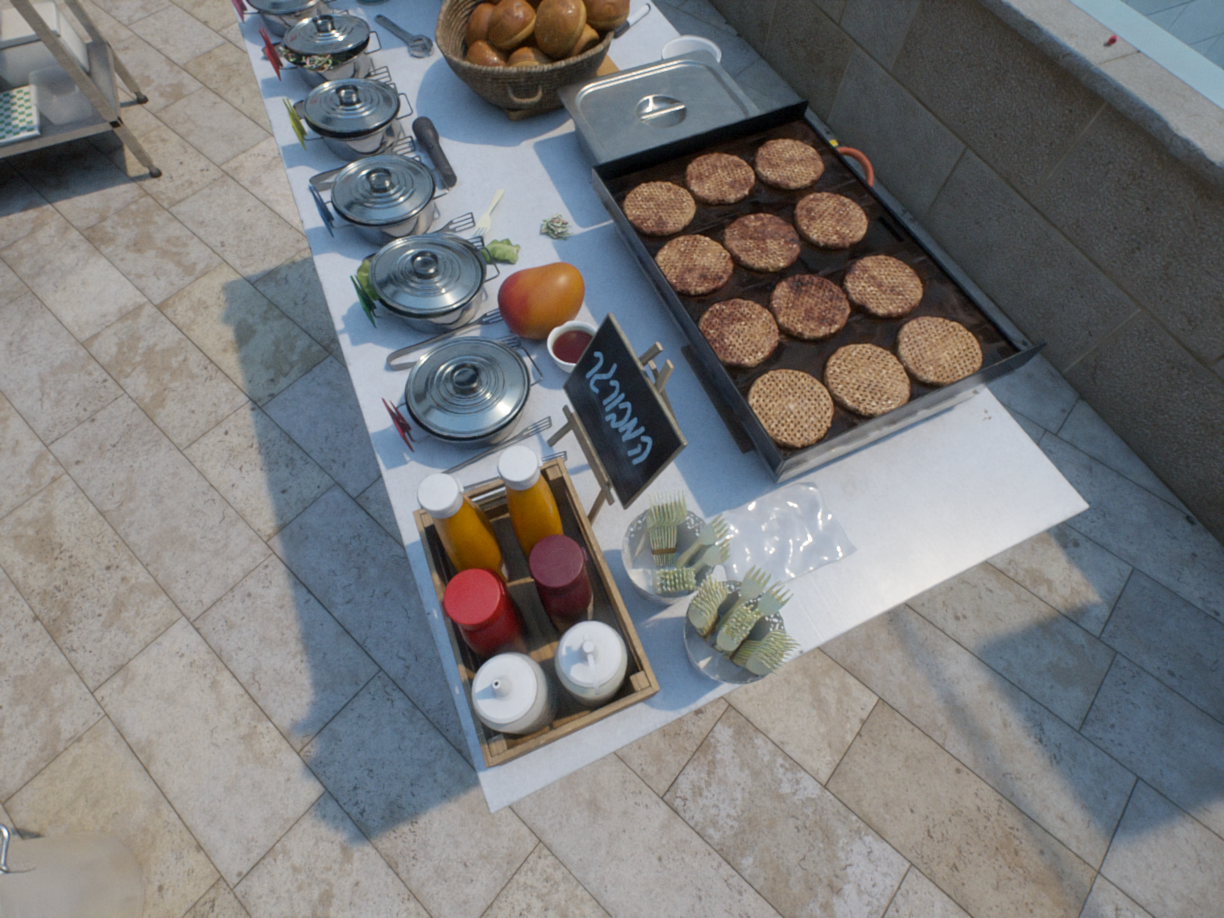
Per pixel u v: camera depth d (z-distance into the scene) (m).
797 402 0.794
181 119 2.511
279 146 1.191
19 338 2.008
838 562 0.819
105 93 2.206
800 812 1.410
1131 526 1.728
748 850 1.376
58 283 2.115
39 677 1.536
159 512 1.736
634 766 1.451
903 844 1.382
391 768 1.447
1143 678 1.544
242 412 1.885
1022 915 1.324
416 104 1.251
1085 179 1.671
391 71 1.300
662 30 1.371
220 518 1.729
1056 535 1.715
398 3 1.416
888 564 0.818
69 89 2.215
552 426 0.912
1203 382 1.594
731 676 0.752
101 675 1.538
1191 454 1.688
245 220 2.254
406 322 0.966
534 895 1.337
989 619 1.609
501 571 0.743
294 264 2.158
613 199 0.931
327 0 1.348
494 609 0.580
